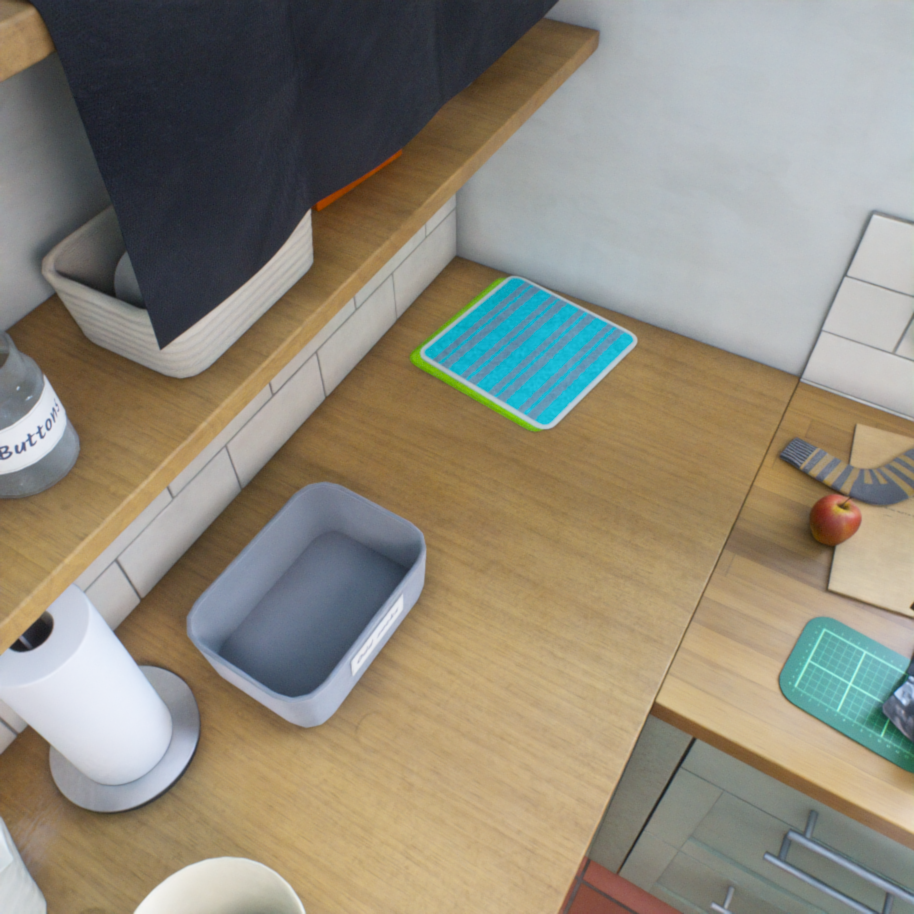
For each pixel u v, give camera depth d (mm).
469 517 1136
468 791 911
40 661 718
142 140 495
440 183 867
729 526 1119
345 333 1250
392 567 1084
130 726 842
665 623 1032
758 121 1054
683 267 1263
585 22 1080
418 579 1006
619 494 1155
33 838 890
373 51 652
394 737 950
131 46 464
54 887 860
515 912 837
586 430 1229
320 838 884
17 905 760
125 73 467
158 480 643
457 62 781
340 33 614
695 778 1106
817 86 990
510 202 1348
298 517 1063
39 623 757
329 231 820
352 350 1289
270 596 1061
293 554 1085
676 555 1092
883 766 919
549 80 996
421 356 1326
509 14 827
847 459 1185
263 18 544
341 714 968
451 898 846
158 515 1029
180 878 712
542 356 1320
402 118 724
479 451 1208
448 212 1392
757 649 1008
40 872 869
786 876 1195
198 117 524
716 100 1063
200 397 684
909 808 891
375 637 955
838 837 1012
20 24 410
